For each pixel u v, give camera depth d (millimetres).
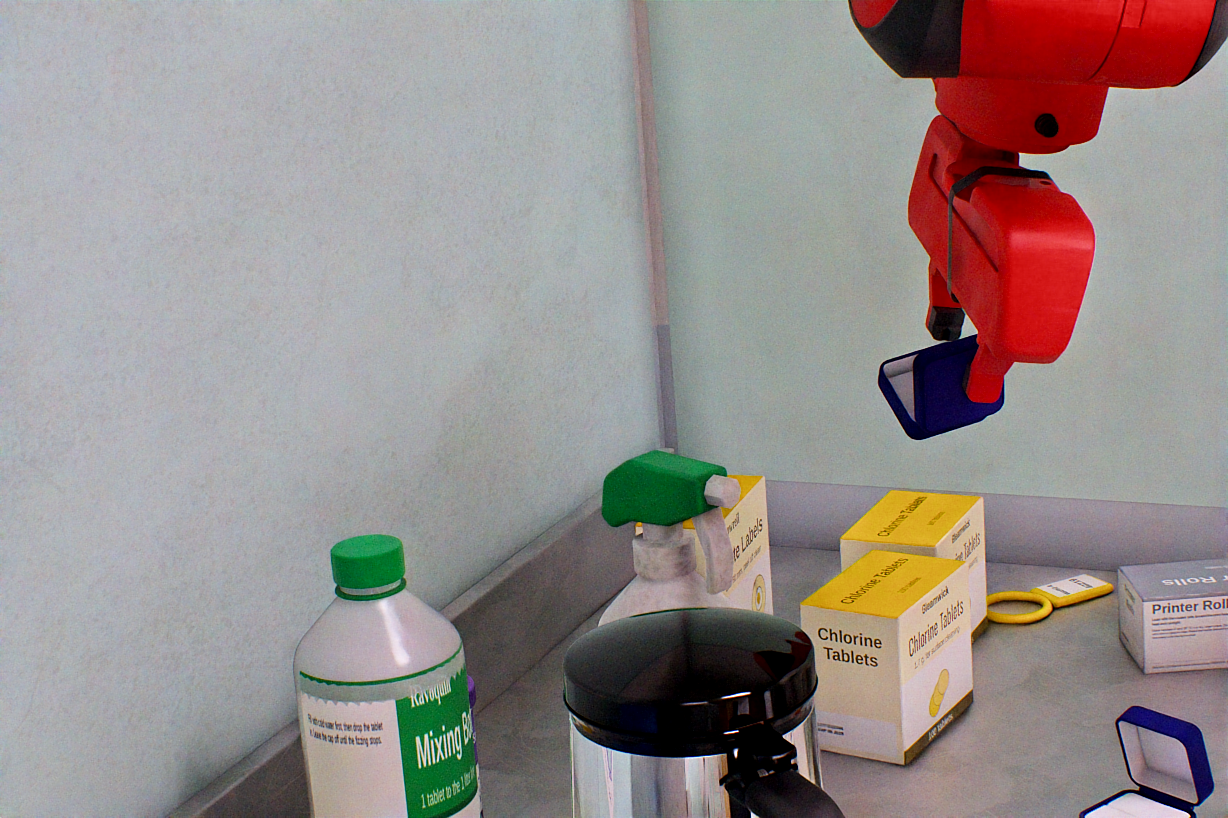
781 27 1712
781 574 1749
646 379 1813
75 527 1141
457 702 1140
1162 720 1280
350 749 1121
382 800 1127
